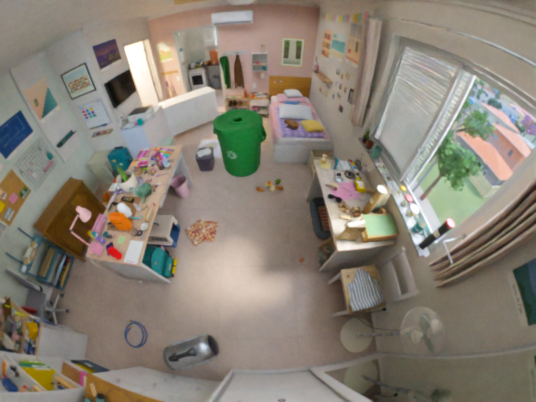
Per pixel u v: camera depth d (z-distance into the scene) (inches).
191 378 46.13
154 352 53.32
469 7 12.23
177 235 89.11
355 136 83.40
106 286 68.82
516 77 10.00
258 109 164.21
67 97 70.57
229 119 95.31
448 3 16.47
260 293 72.34
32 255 47.21
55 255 61.67
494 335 13.03
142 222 60.10
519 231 12.01
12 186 43.03
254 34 114.83
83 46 51.96
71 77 62.01
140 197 67.33
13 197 43.67
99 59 64.61
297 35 114.79
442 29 20.48
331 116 111.65
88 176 101.45
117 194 68.22
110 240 54.69
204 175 116.64
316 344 57.79
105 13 42.34
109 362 46.09
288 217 96.50
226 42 119.07
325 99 118.65
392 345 45.15
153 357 51.85
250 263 81.01
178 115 132.05
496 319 14.11
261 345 58.53
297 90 144.29
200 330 61.57
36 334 26.61
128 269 59.82
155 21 96.66
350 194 68.29
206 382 44.25
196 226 90.43
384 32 44.97
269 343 59.01
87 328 53.49
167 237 76.65
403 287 47.61
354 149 85.71
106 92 77.45
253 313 66.92
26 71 37.18
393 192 55.70
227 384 36.49
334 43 88.01
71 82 64.22
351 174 75.57
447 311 27.98
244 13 96.61
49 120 61.43
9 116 36.07
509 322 10.93
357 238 54.52
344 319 63.32
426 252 40.97
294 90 143.06
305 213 97.95
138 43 103.62
